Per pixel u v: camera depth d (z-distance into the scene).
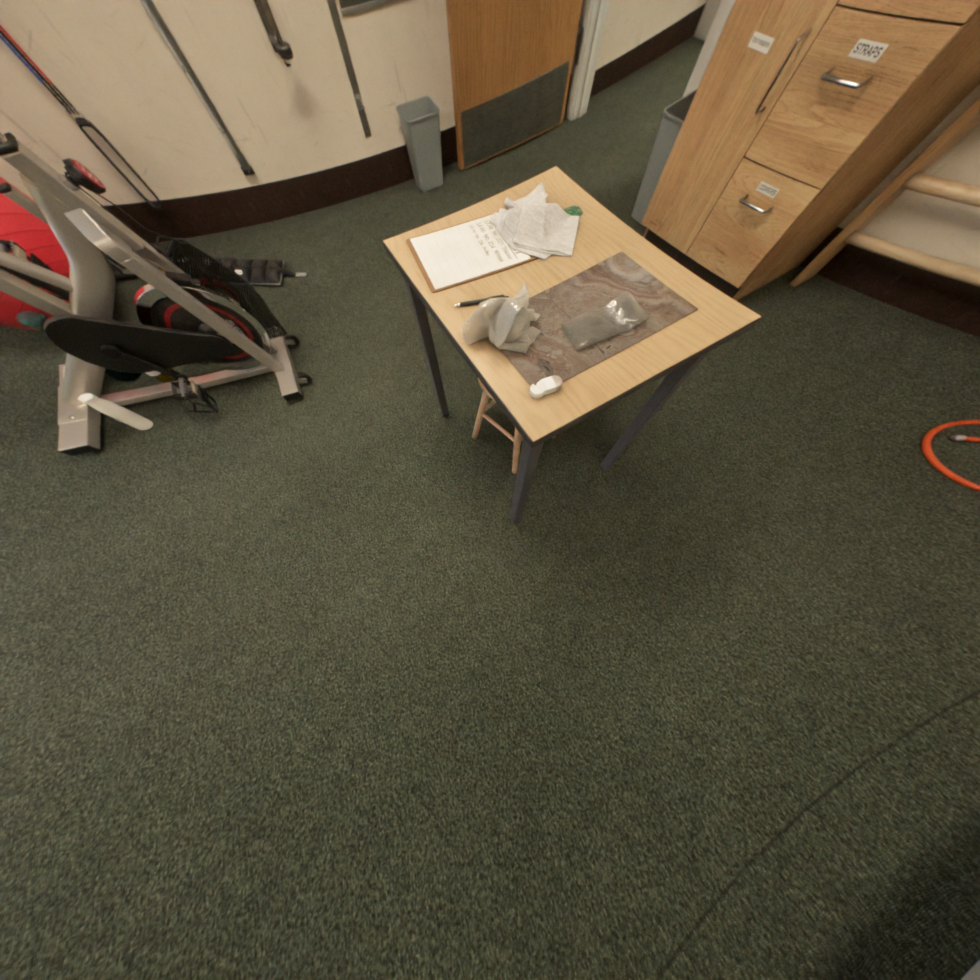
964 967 0.923
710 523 1.307
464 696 1.084
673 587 1.209
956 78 1.345
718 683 1.091
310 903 0.944
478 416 1.343
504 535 1.307
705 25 2.840
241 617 1.216
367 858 0.962
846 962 0.912
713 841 0.963
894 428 1.459
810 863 0.958
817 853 0.965
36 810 1.061
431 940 0.911
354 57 2.000
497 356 0.715
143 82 1.802
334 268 2.071
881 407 1.503
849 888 0.948
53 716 1.140
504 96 2.316
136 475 1.479
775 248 1.582
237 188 2.102
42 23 1.671
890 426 1.464
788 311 1.762
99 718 1.128
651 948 0.903
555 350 0.712
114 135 1.862
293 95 1.979
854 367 1.595
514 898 0.927
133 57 1.762
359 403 1.626
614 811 0.978
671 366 0.685
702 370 1.637
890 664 1.123
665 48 2.838
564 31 2.298
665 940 0.907
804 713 1.068
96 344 1.327
